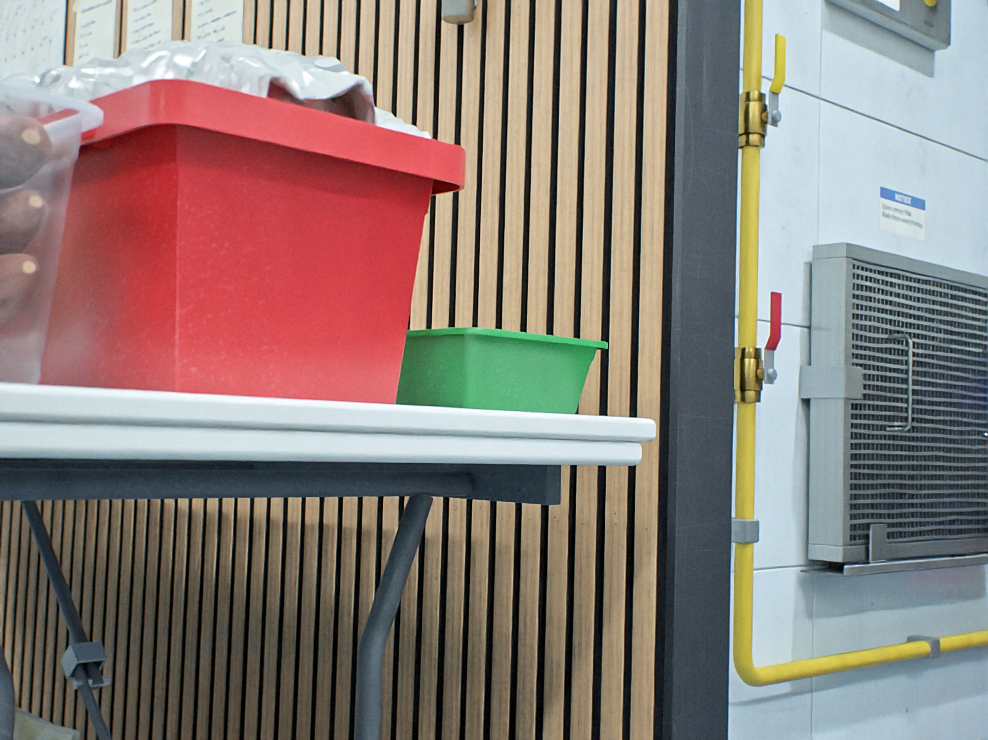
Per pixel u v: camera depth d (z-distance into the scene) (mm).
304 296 1020
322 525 1784
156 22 2183
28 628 2379
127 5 2263
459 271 1604
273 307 1000
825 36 1698
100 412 843
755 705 1552
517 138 1545
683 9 1378
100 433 847
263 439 935
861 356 1642
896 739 1780
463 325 1592
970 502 1841
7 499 1016
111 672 2153
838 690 1681
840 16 1725
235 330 978
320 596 1779
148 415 867
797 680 1616
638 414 1385
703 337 1381
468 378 1181
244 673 1889
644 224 1396
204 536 1991
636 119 1418
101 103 963
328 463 1536
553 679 1448
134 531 2140
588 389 1438
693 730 1352
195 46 1068
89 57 2350
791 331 1626
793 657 1611
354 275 1052
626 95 1426
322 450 971
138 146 974
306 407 957
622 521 1391
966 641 1854
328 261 1034
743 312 1511
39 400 815
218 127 925
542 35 1526
